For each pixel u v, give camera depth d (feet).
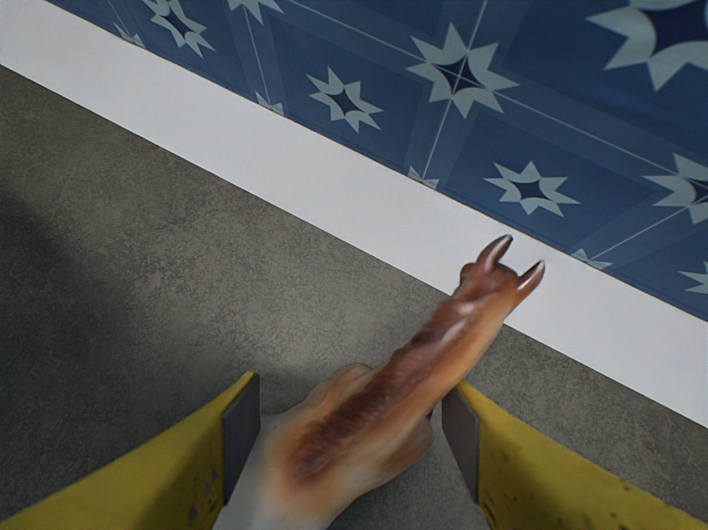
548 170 0.740
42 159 0.987
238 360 0.876
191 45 0.954
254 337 0.888
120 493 0.242
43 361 0.871
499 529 0.318
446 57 0.634
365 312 0.904
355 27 0.670
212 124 1.023
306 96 0.907
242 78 0.971
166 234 0.944
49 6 1.106
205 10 0.818
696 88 0.495
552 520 0.236
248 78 0.958
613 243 0.832
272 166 0.996
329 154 1.006
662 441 0.844
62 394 0.855
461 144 0.794
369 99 0.811
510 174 0.801
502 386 0.868
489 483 0.341
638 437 0.846
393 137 0.883
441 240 0.954
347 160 1.002
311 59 0.791
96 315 0.896
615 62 0.515
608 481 0.255
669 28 0.454
